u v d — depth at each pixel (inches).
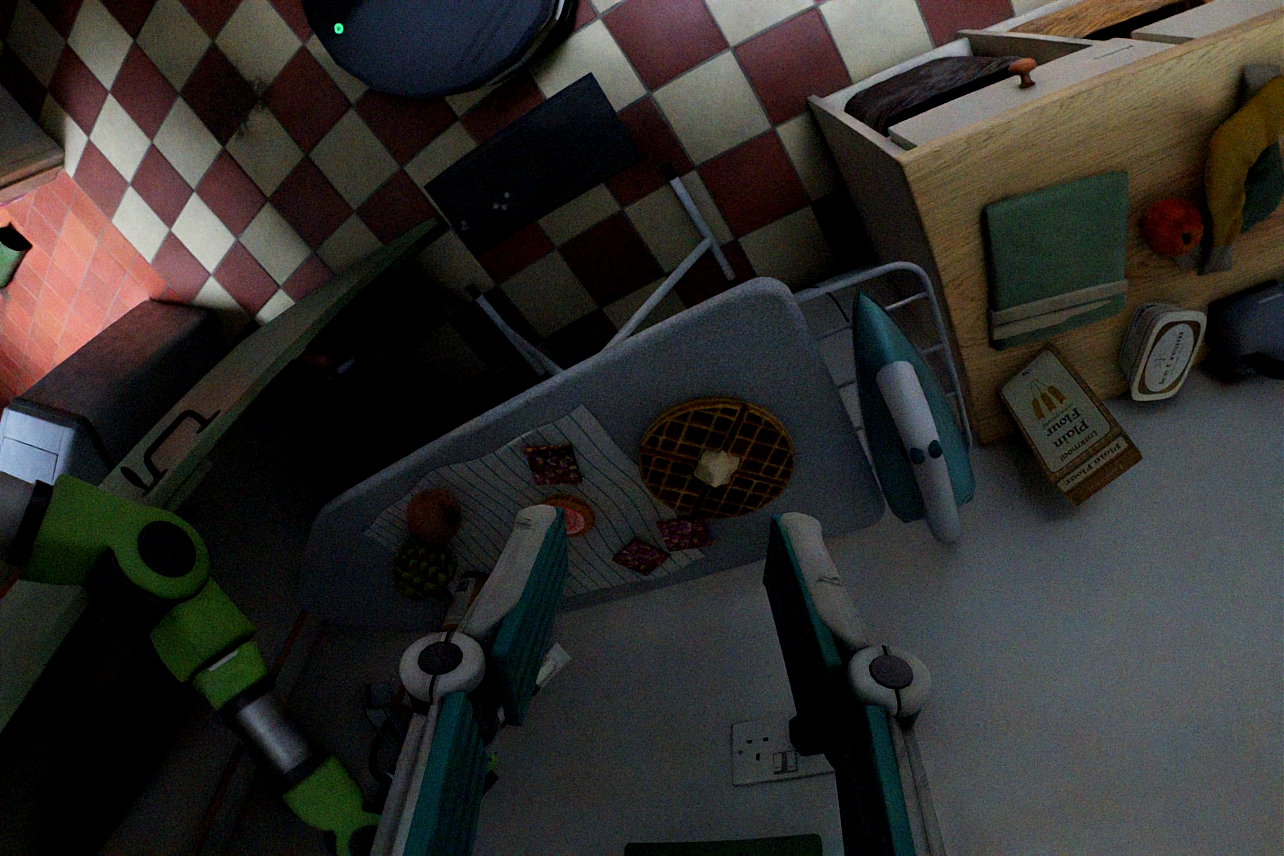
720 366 21.41
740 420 22.54
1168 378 22.24
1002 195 20.07
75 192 48.18
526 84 42.51
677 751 27.67
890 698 3.54
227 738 46.69
